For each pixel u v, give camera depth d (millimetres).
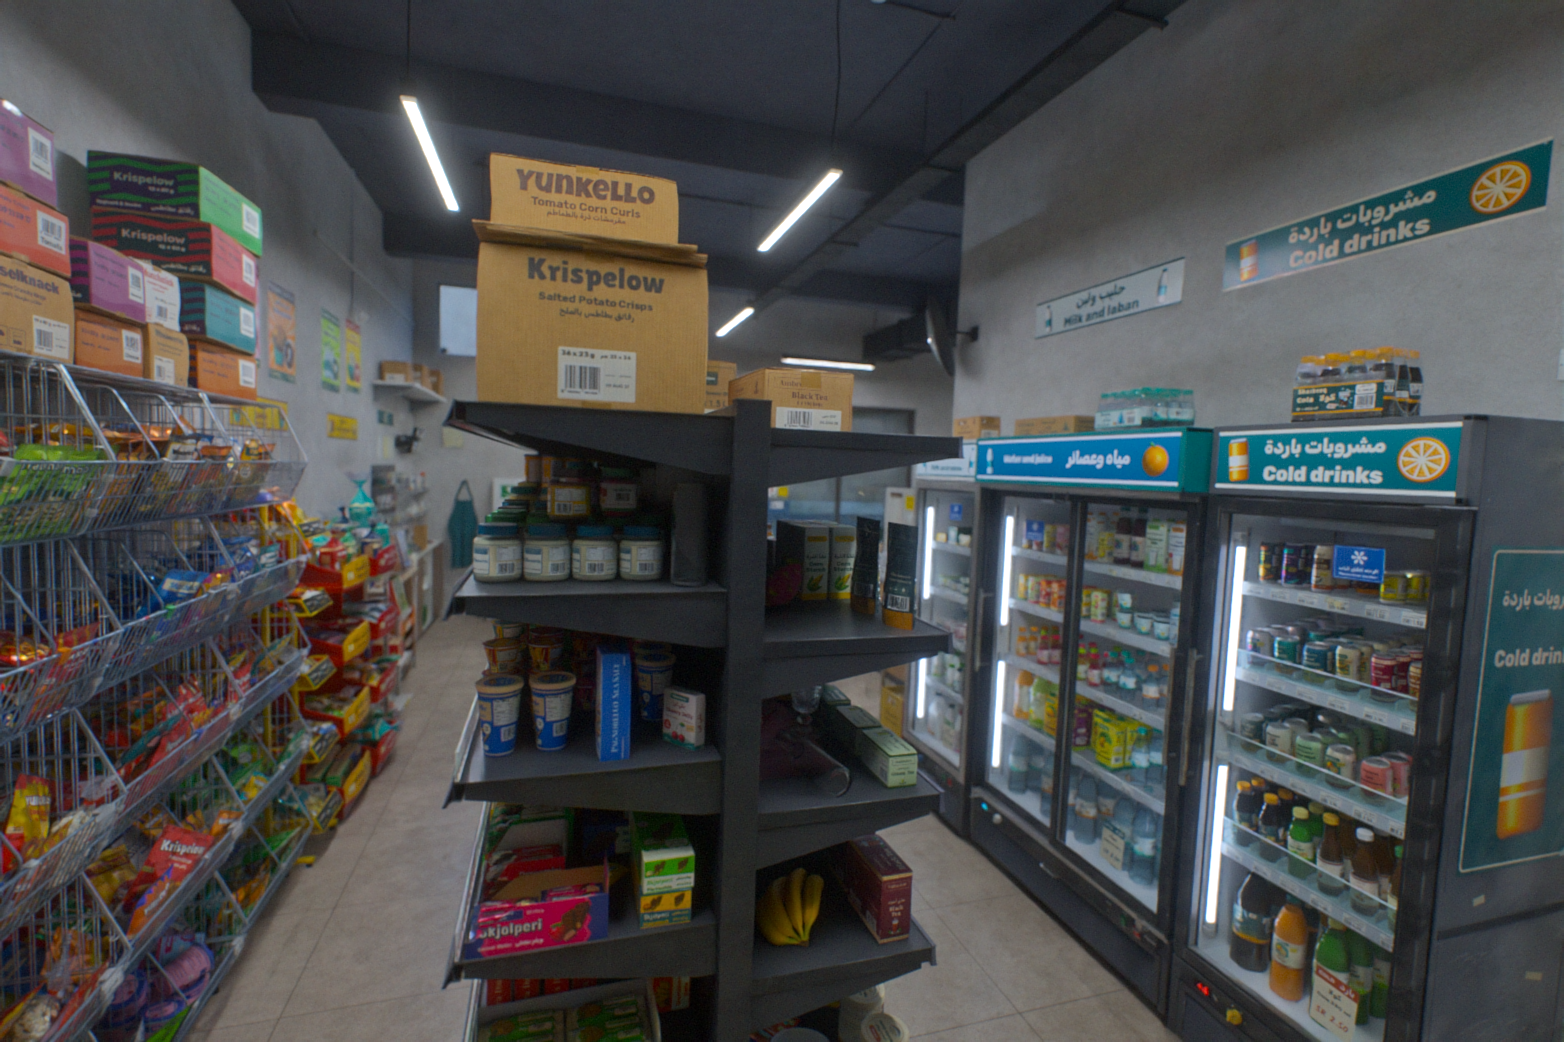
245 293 2769
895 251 7123
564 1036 1343
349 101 3898
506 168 1462
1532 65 1989
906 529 1374
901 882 1383
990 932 2869
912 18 3467
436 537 8202
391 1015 2336
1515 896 1764
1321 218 2532
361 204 5855
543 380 1147
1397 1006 1708
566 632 1693
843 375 1599
